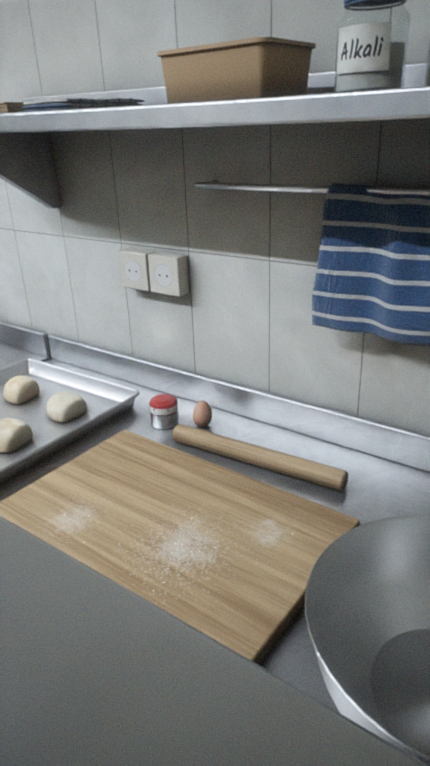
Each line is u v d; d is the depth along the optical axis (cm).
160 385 136.7
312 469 98.7
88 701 19.7
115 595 24.1
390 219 86.0
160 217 120.3
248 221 107.9
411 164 87.3
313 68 90.9
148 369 137.2
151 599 74.0
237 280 114.3
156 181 117.5
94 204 130.4
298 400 115.2
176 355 132.3
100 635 22.2
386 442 105.3
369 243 89.7
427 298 86.1
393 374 101.5
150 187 119.0
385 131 87.8
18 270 156.8
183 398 133.6
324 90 89.9
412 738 58.7
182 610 72.2
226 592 74.7
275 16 91.5
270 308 112.0
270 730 18.6
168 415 118.8
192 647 21.6
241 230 109.5
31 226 146.7
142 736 18.5
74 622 22.9
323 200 97.6
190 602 73.3
